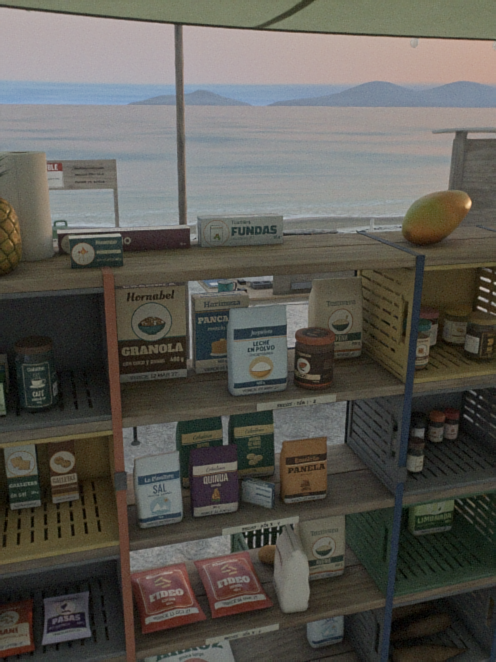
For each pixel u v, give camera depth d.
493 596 2.046
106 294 1.380
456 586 1.939
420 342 1.704
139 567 2.653
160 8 1.698
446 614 2.169
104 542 1.565
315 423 3.866
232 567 1.926
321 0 1.583
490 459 1.948
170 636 1.738
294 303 6.207
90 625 1.758
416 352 1.713
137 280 1.392
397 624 2.213
